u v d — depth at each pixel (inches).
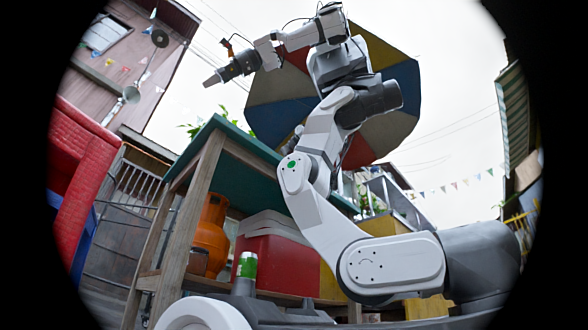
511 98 81.83
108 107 113.75
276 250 32.98
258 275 29.75
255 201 43.47
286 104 96.98
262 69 76.45
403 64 73.04
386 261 15.08
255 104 92.27
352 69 32.04
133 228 104.07
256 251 32.46
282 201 42.85
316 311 22.90
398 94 28.45
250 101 88.63
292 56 75.38
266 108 95.24
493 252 12.55
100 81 110.82
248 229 36.90
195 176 23.49
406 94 81.32
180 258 18.21
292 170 24.59
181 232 19.31
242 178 37.10
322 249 19.79
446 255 14.14
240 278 15.26
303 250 37.22
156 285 18.51
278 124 101.79
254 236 34.68
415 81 74.68
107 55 122.00
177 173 37.00
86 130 11.84
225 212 32.72
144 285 22.38
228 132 28.51
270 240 32.99
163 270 17.38
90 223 25.68
